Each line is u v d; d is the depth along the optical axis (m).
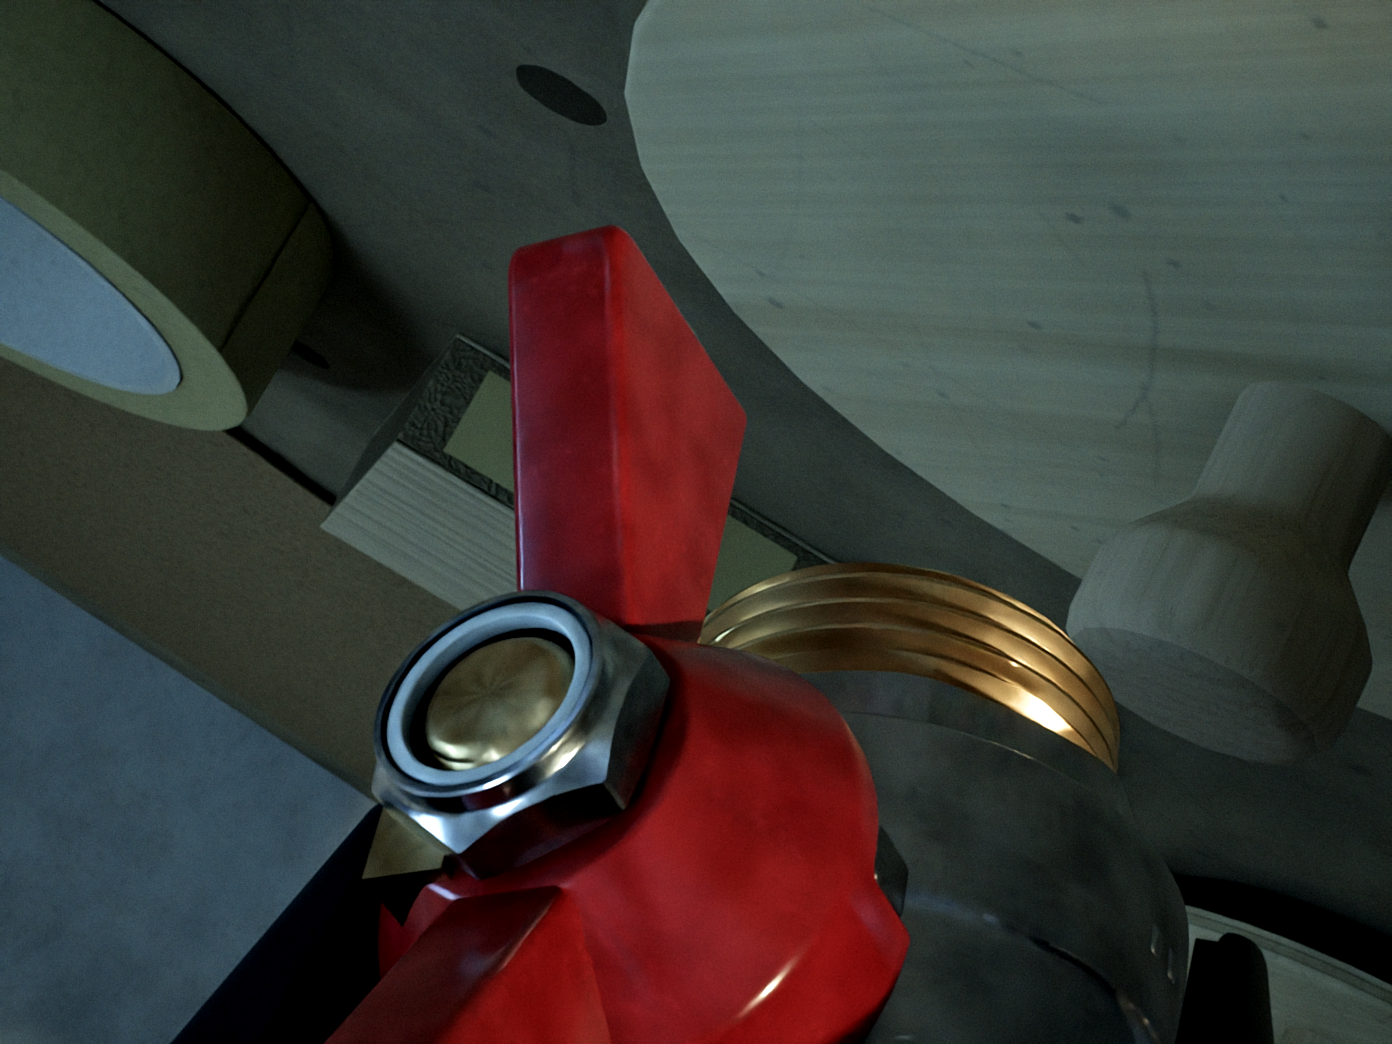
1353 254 0.190
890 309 0.241
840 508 0.345
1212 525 0.207
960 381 0.249
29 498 0.638
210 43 0.305
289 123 0.316
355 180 0.323
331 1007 0.120
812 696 0.120
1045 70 0.188
